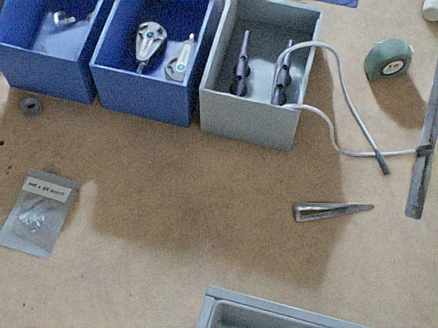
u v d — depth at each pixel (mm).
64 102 1005
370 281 871
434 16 1052
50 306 861
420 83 1013
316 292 865
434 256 886
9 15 957
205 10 1076
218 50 945
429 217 912
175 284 872
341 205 917
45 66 924
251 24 1064
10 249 897
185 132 978
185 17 1072
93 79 978
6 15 948
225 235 903
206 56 986
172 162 956
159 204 925
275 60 1031
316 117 987
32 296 867
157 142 971
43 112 997
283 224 909
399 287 867
